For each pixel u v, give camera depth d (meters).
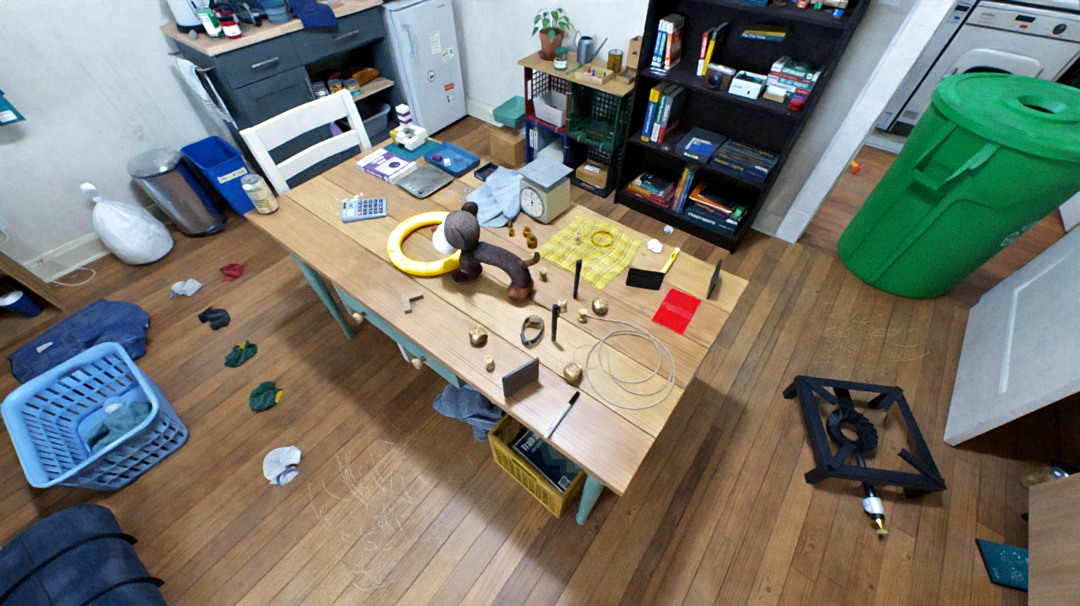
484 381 0.990
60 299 2.110
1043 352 1.450
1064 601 1.156
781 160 1.867
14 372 1.840
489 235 1.322
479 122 3.284
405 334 1.084
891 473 1.438
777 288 2.175
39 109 1.905
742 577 1.366
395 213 1.391
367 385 1.807
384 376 1.836
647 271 1.130
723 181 2.394
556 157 2.728
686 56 2.096
